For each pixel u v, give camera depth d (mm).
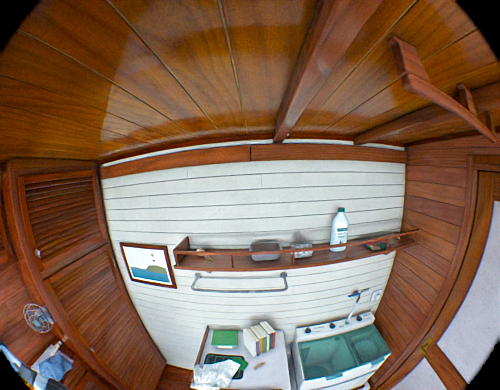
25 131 160
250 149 758
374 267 848
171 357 1119
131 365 680
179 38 154
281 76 283
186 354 1081
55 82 113
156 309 987
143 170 792
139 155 804
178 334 1024
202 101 381
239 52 207
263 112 488
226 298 921
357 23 86
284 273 866
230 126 616
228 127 627
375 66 190
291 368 846
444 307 323
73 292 496
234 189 811
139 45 143
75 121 276
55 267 431
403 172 741
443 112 196
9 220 248
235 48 196
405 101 273
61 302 393
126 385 512
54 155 430
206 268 673
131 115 369
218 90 334
